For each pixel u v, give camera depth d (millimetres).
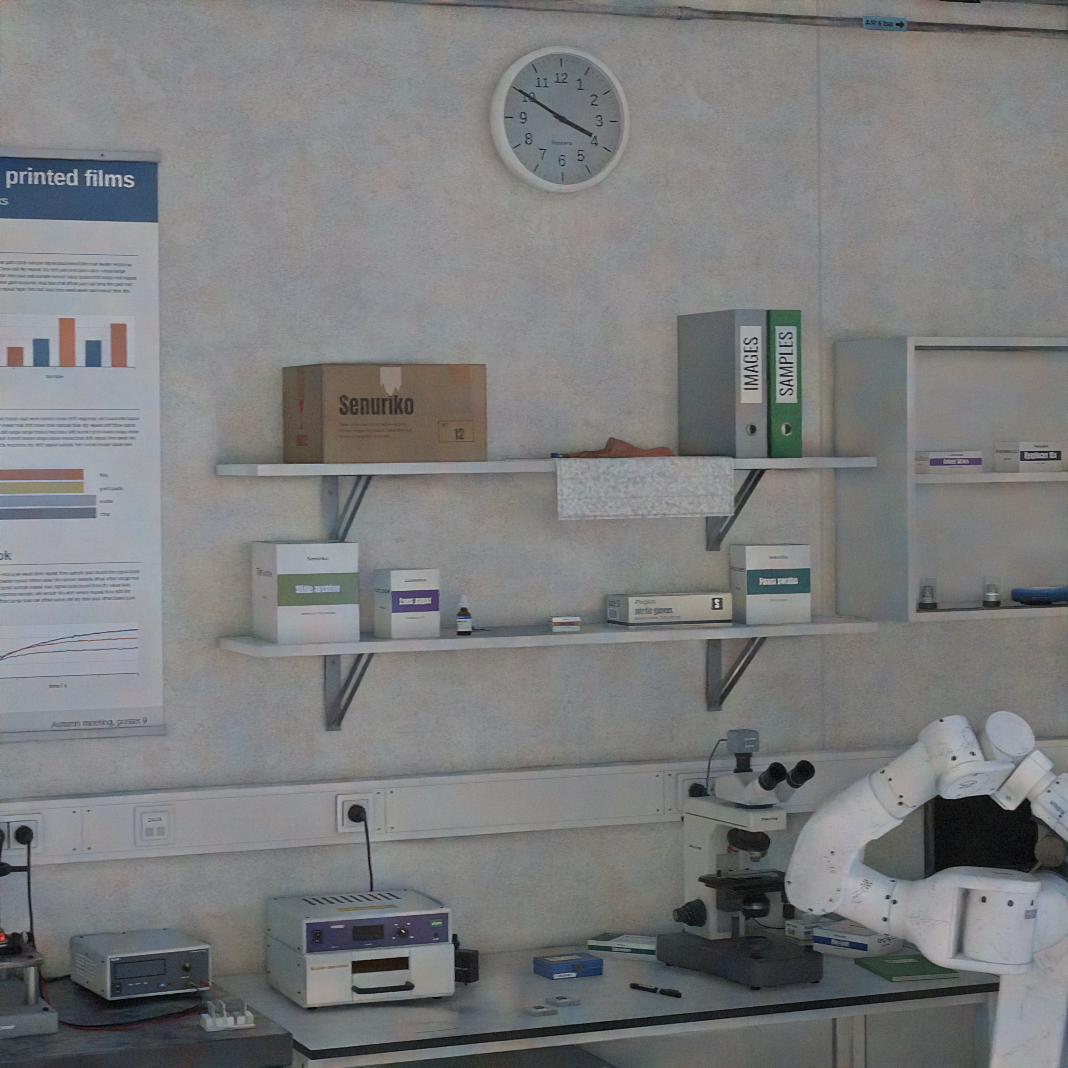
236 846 5648
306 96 5744
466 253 5890
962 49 6349
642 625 5812
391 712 5849
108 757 5615
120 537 5611
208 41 5660
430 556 5875
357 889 5829
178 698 5669
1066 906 4026
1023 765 3903
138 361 5616
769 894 6208
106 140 5583
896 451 5979
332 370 5483
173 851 5597
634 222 6040
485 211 5904
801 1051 6164
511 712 5955
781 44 6169
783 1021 5428
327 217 5768
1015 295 6420
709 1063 6076
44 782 5565
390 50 5813
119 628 5614
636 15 5999
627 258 6036
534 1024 5202
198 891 5695
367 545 5819
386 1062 5109
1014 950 3936
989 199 6387
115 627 5611
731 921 5716
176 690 5667
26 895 5557
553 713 5993
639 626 5810
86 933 5606
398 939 5401
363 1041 5069
